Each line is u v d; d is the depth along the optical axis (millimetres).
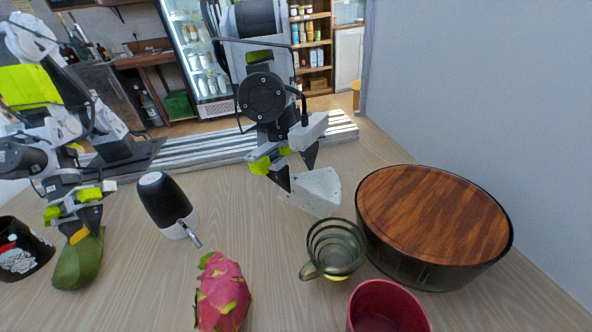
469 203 334
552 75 276
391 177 401
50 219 459
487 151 378
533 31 286
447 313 301
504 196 364
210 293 287
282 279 364
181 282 381
